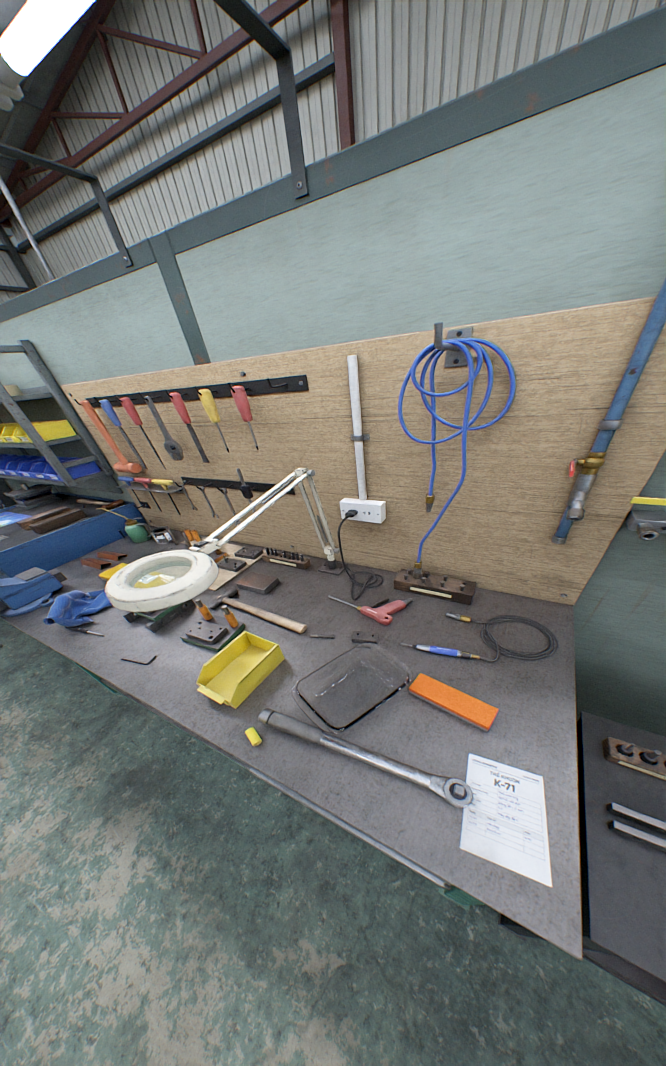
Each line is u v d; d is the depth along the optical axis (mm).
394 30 2478
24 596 1081
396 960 823
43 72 3408
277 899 940
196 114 3280
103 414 1209
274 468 1003
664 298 443
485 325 559
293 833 1070
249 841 1064
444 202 503
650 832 539
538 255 496
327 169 535
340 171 530
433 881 561
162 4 2899
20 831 1154
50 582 1134
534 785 514
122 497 1635
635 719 1060
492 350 577
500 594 920
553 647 743
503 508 761
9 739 1475
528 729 590
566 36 2194
